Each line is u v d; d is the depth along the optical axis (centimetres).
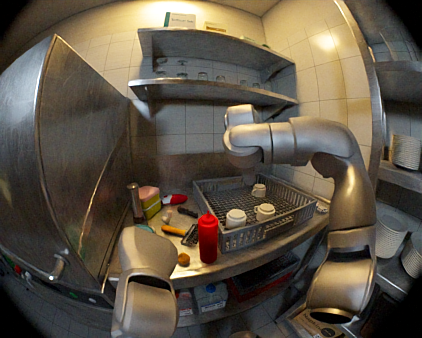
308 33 51.1
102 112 39.6
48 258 12.8
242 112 19.2
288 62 74.2
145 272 9.5
